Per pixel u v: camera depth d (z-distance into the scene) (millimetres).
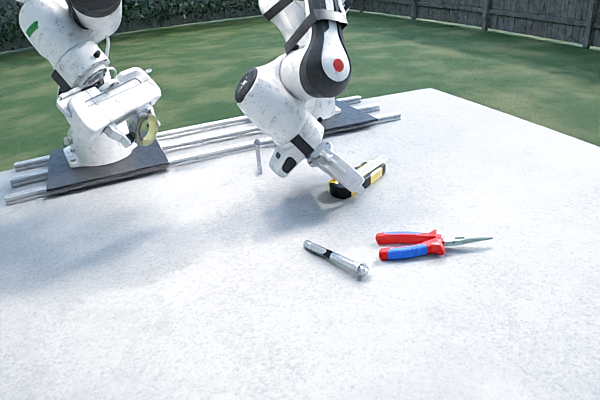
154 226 903
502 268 726
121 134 788
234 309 675
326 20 801
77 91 770
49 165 1158
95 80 829
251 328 637
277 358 586
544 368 539
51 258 813
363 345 598
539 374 531
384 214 902
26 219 953
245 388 544
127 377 562
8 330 642
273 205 957
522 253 759
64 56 763
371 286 707
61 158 1198
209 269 767
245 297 698
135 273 764
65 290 727
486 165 1084
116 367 578
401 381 541
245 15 13315
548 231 814
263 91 821
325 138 1294
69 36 769
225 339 620
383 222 875
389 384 538
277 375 560
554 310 629
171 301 696
